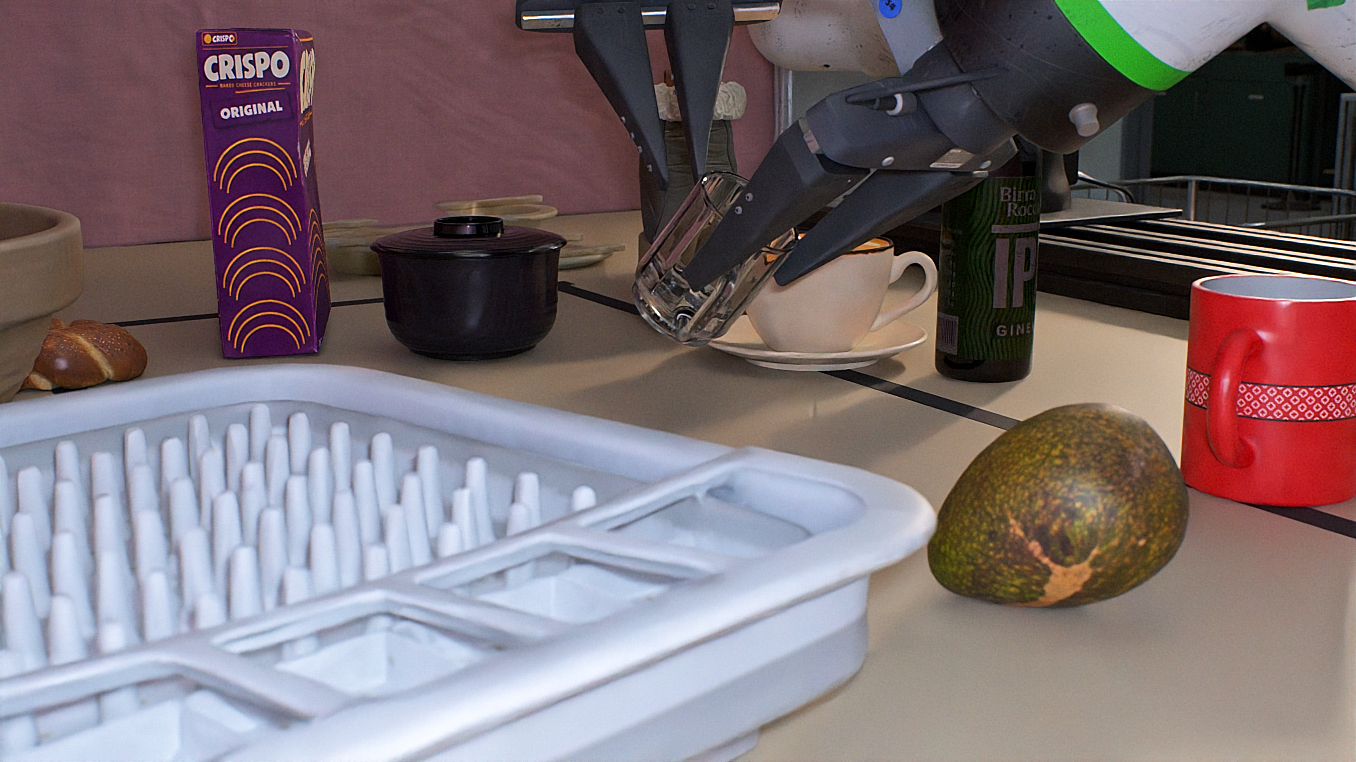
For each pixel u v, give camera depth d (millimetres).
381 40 1729
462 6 1773
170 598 433
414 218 1787
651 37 1897
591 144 1877
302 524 524
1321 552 664
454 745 352
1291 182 9534
